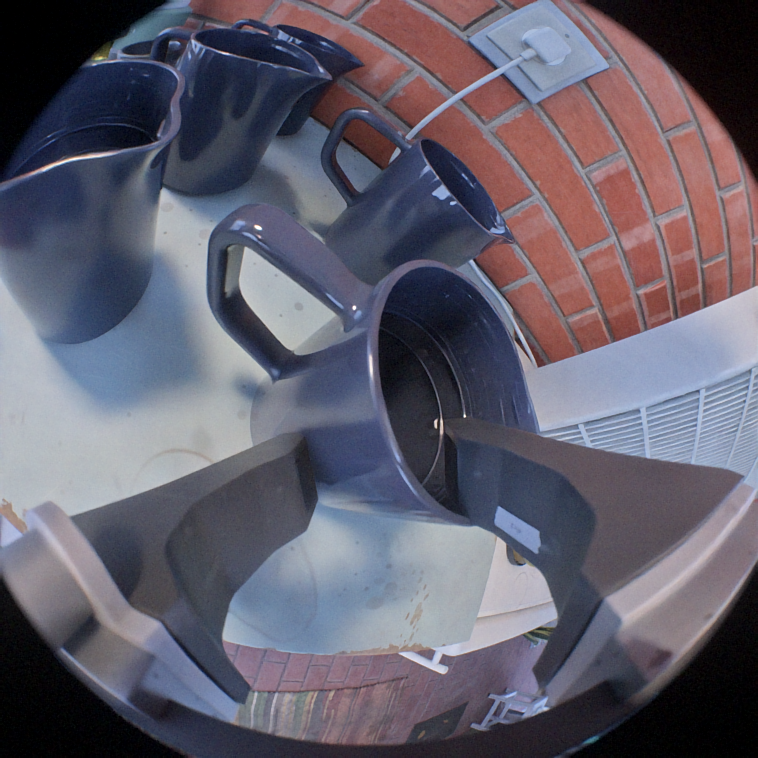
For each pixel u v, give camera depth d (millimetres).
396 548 180
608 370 263
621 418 236
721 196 110
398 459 62
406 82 204
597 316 379
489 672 1286
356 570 157
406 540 187
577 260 325
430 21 125
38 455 63
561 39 80
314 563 143
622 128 147
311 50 119
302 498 77
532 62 127
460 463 74
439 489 122
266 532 64
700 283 229
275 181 197
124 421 102
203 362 137
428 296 118
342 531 160
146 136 67
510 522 58
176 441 118
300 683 666
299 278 69
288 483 72
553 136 203
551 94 155
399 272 80
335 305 73
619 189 212
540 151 226
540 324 441
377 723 706
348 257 191
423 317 133
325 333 92
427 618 176
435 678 1025
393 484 66
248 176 166
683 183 146
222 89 79
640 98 100
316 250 70
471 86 169
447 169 184
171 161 114
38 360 72
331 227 202
